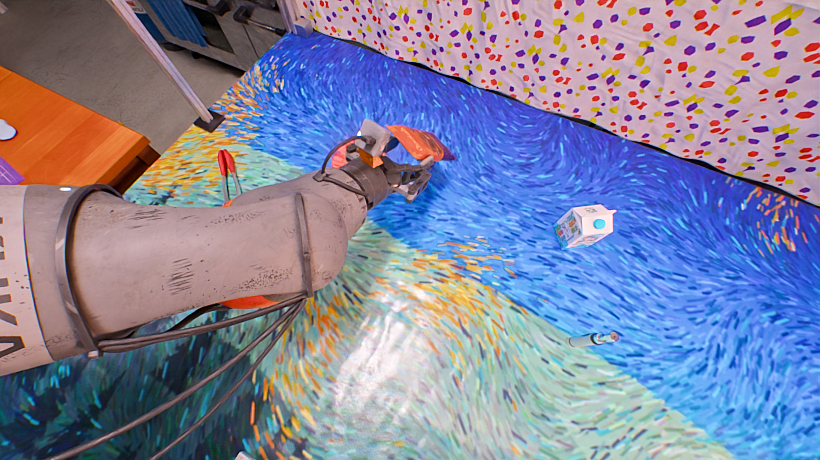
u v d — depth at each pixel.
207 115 0.803
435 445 0.520
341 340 0.593
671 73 0.614
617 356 0.569
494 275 0.637
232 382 0.567
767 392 0.538
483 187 0.724
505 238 0.670
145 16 1.832
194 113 1.838
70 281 0.193
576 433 0.522
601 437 0.519
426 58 0.875
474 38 0.757
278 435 0.531
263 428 0.536
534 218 0.688
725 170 0.721
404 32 0.828
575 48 0.660
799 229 0.662
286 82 0.882
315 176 0.360
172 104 1.873
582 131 0.784
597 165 0.741
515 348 0.579
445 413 0.539
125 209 0.222
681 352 0.569
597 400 0.541
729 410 0.529
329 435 0.530
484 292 0.624
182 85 0.709
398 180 0.455
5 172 0.734
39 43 2.152
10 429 0.544
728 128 0.649
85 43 2.137
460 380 0.560
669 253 0.647
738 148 0.674
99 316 0.210
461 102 0.834
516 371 0.563
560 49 0.674
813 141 0.596
